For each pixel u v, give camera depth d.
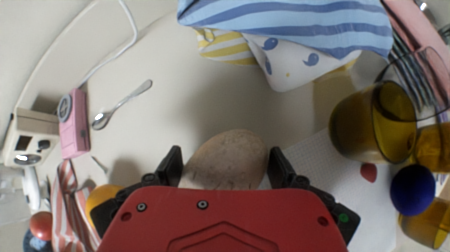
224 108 0.184
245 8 0.113
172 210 0.053
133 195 0.059
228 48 0.192
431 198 0.055
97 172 0.197
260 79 0.183
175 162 0.116
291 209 0.052
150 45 0.220
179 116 0.190
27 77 0.147
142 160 0.188
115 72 0.223
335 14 0.102
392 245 0.099
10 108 0.147
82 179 0.200
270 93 0.179
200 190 0.065
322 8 0.106
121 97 0.211
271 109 0.175
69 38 0.153
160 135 0.190
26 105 0.171
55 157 0.223
